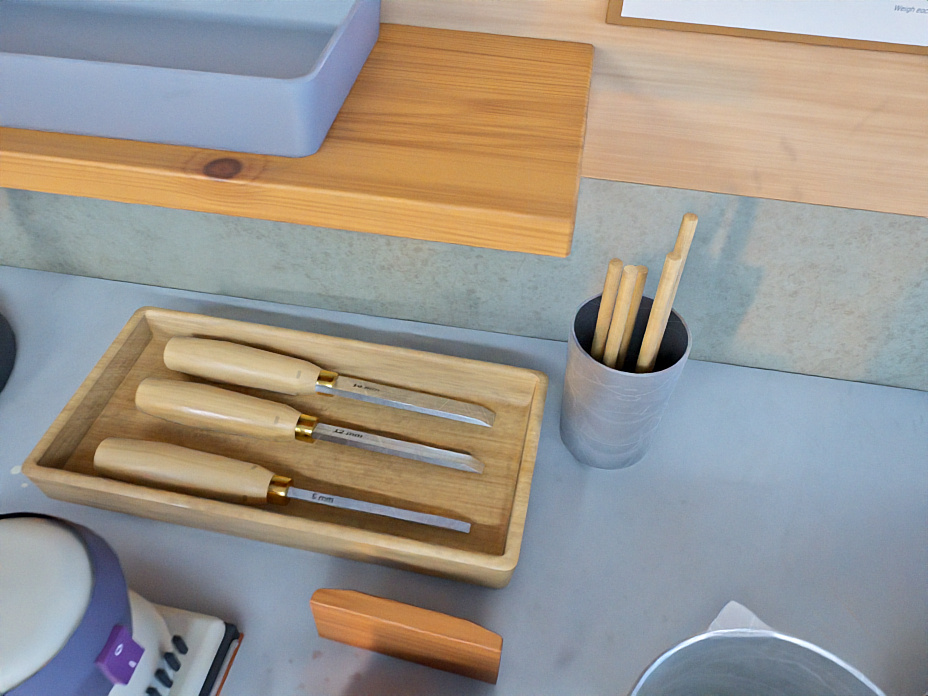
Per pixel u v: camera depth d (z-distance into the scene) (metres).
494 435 0.506
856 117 0.381
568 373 0.465
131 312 0.589
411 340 0.576
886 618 0.434
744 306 0.529
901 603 0.440
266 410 0.486
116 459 0.456
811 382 0.559
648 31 0.368
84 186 0.299
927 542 0.469
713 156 0.409
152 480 0.453
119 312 0.588
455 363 0.516
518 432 0.508
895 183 0.403
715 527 0.472
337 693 0.396
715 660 0.309
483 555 0.416
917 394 0.554
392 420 0.513
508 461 0.492
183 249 0.579
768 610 0.435
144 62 0.340
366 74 0.345
